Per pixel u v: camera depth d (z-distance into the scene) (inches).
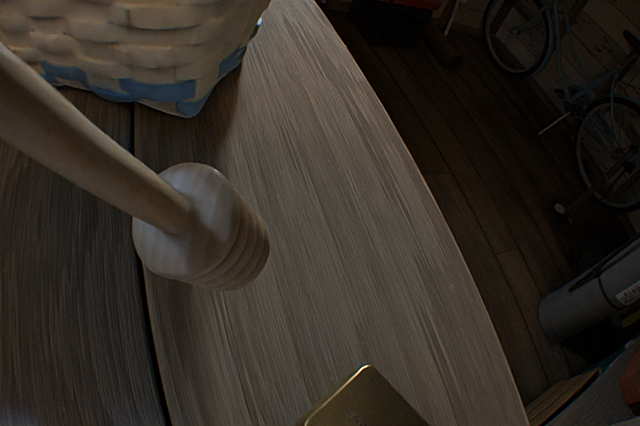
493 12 98.94
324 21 11.25
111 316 5.16
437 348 6.24
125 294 5.41
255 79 8.76
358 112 9.02
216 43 6.02
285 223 6.83
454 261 7.35
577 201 60.84
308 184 7.43
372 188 7.80
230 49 6.81
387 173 8.14
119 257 5.69
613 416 28.51
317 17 11.31
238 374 5.24
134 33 4.95
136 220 2.46
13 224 5.34
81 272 5.36
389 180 8.05
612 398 29.76
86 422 4.20
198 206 2.40
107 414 4.38
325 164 7.82
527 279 54.32
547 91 92.73
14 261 5.04
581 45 77.24
